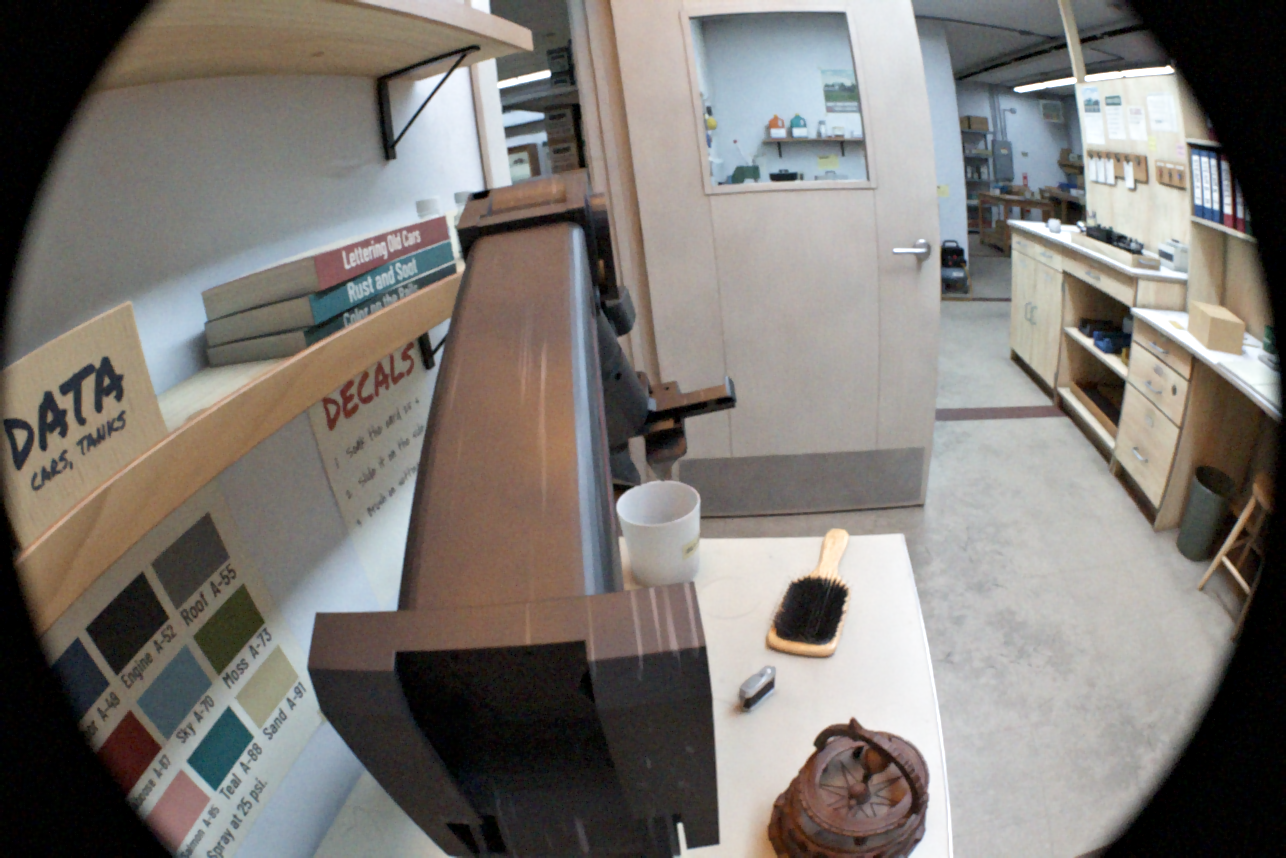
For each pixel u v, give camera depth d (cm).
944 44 416.5
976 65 600.2
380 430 62.5
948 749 110.2
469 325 19.8
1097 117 226.2
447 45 50.9
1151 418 157.8
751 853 39.2
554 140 209.0
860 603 67.2
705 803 12.4
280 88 42.1
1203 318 121.5
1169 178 167.2
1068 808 79.0
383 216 62.1
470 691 12.5
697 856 39.7
